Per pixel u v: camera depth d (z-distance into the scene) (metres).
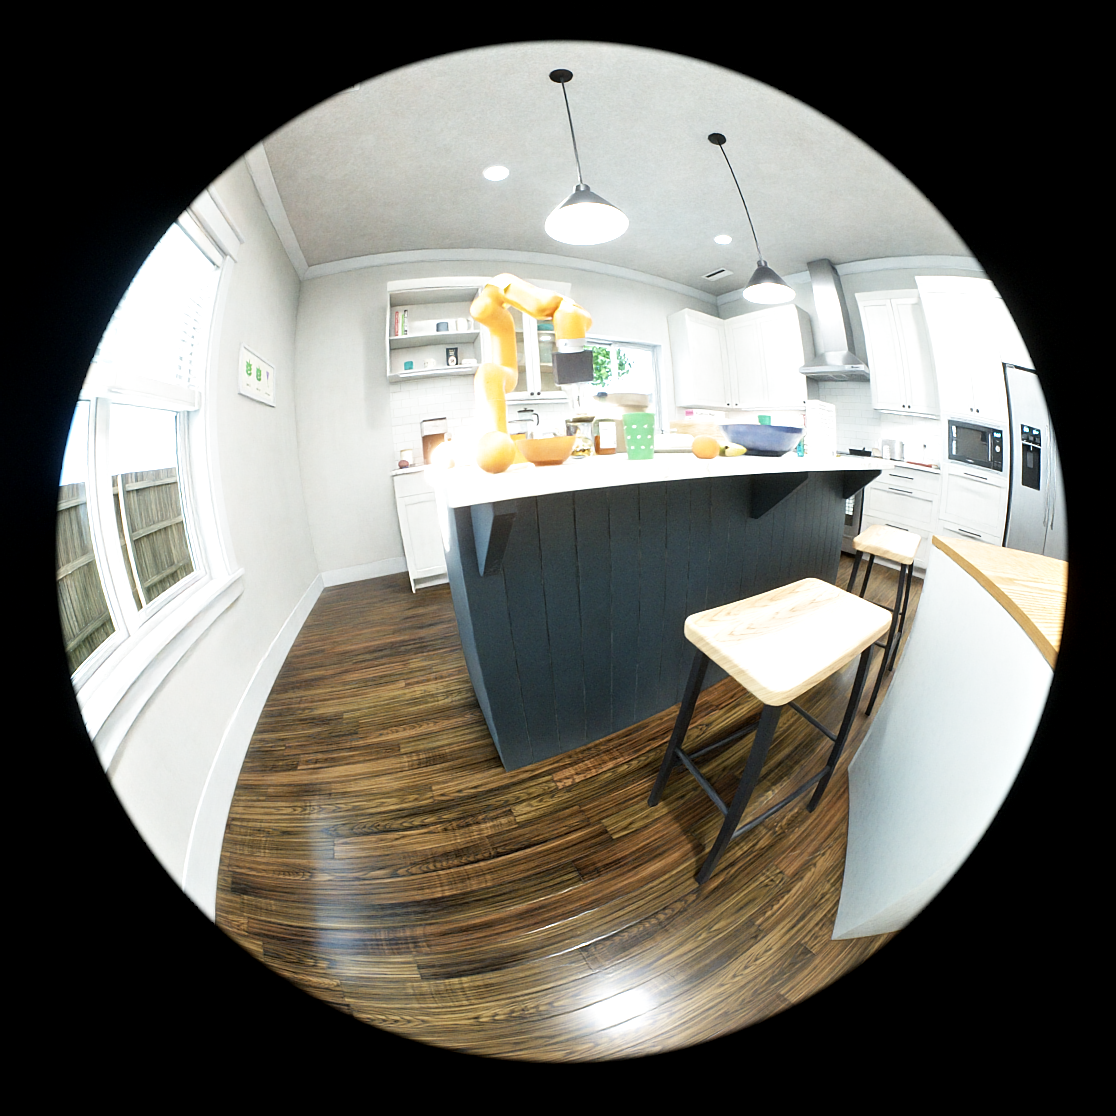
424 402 2.741
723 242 2.181
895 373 1.768
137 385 0.391
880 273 1.544
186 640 0.700
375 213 1.471
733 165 1.071
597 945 0.417
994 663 0.199
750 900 0.446
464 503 0.464
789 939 0.287
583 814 0.819
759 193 1.305
